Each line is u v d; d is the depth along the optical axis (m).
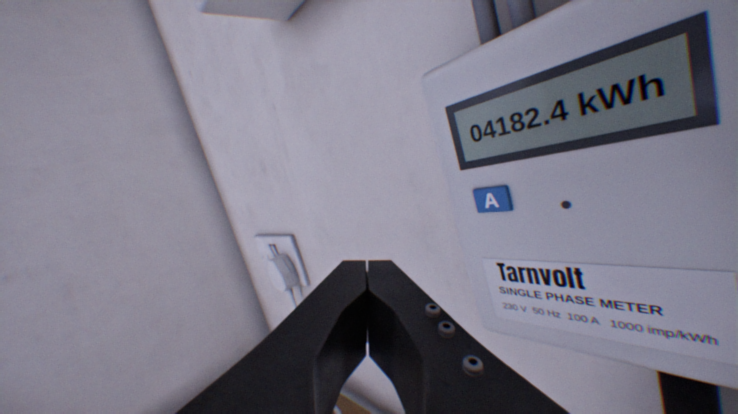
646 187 0.124
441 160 0.187
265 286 0.650
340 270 0.107
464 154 0.173
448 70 0.166
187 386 0.603
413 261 0.316
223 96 0.507
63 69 0.521
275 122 0.419
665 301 0.130
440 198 0.269
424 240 0.297
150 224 0.584
